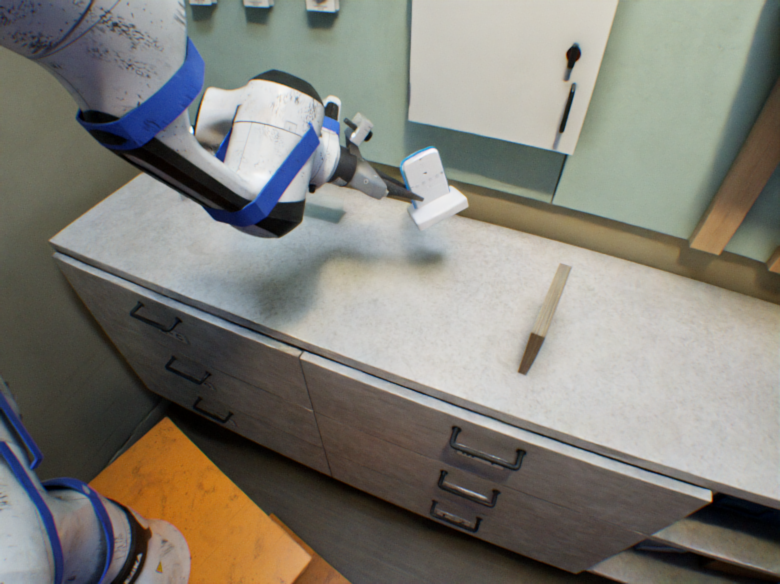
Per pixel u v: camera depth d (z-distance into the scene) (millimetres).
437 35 644
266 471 1440
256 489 1395
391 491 1056
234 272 843
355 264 864
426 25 640
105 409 1315
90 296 983
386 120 871
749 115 598
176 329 885
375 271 850
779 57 528
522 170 829
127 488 589
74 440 1219
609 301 802
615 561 1005
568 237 914
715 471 565
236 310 774
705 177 692
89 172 1049
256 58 883
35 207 938
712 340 735
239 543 546
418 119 758
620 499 654
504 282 834
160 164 313
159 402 1547
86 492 375
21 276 949
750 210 692
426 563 1247
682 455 585
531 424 634
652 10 565
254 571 522
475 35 623
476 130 729
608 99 677
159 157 305
